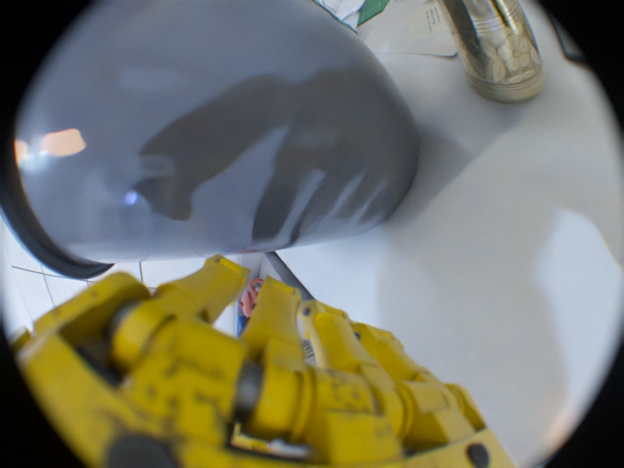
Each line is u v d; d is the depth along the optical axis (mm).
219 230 89
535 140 67
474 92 104
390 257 189
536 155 69
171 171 54
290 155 77
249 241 112
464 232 126
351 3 252
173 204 64
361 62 75
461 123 122
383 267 195
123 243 64
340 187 106
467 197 124
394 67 180
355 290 226
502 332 86
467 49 65
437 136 145
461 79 111
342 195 112
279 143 71
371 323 198
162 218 66
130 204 52
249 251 133
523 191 83
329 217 124
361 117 86
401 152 124
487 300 103
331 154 88
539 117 59
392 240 188
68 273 51
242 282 55
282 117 64
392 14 162
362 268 220
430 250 152
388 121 101
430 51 131
